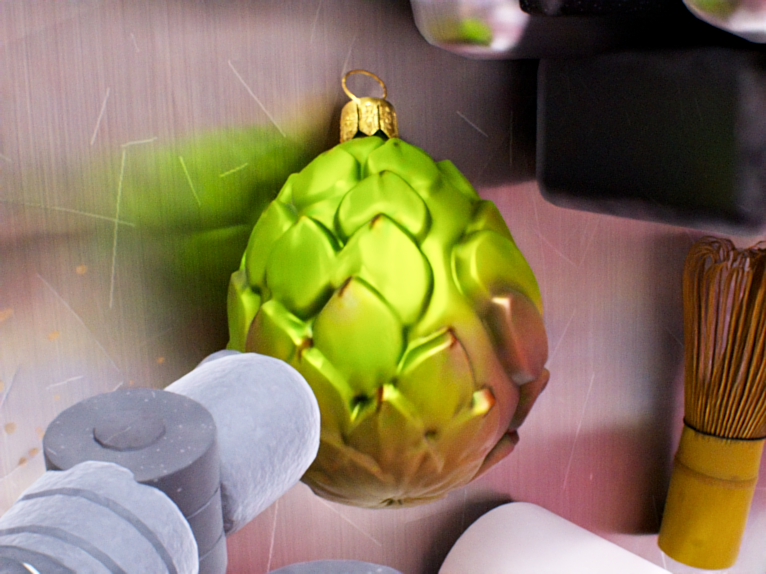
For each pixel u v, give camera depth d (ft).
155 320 0.850
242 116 0.870
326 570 0.373
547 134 0.991
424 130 0.989
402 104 0.969
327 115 0.921
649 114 0.907
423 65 0.977
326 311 0.735
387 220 0.755
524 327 0.772
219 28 0.844
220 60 0.849
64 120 0.777
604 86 0.937
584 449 1.204
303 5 0.888
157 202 0.835
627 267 1.200
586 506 1.223
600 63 0.939
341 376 0.734
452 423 0.747
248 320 0.785
